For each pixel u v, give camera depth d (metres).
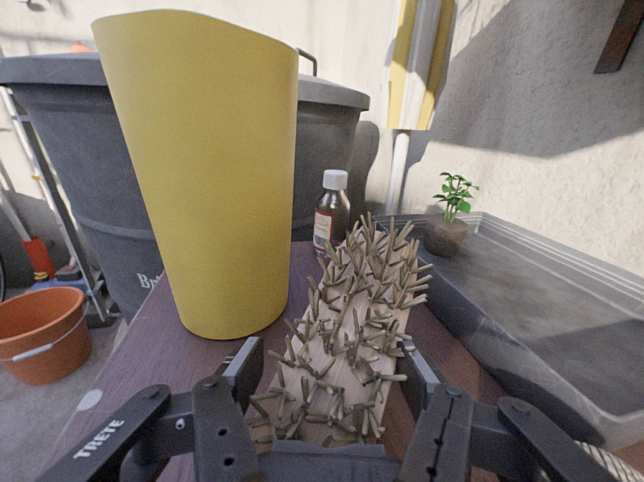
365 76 1.014
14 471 0.722
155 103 0.129
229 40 0.121
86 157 0.463
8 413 0.856
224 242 0.167
